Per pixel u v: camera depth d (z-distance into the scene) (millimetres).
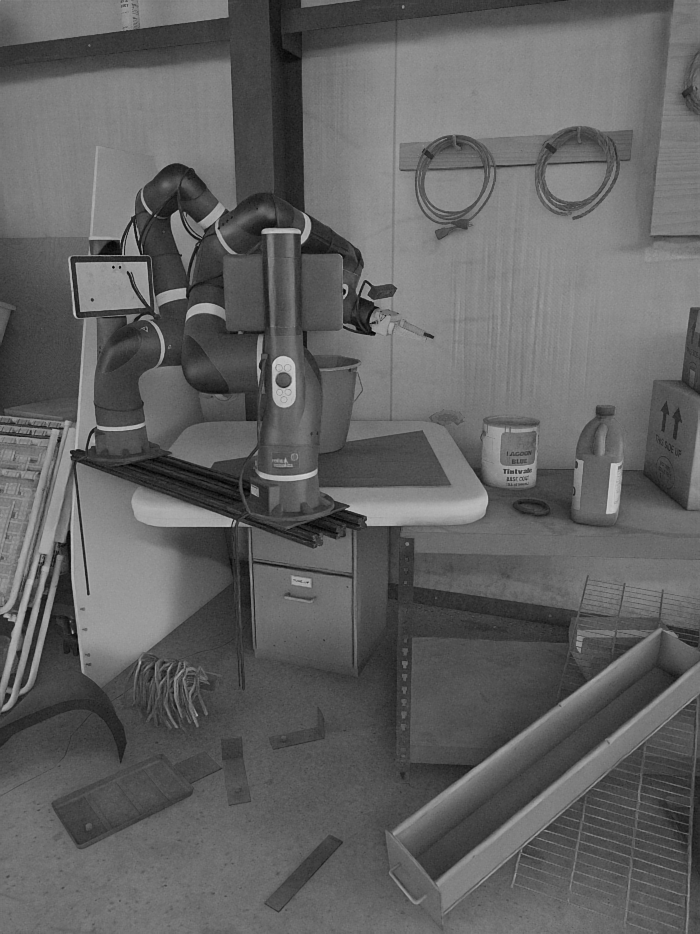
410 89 2623
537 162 2446
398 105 2650
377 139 2704
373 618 2681
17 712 2111
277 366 1582
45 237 3321
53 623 2964
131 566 2686
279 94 2712
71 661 2685
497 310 2706
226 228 1838
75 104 3105
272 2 2600
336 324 1619
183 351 1682
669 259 2458
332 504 1692
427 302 2791
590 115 2444
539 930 1606
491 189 2527
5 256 3386
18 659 2618
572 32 2407
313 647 2589
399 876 1703
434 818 1729
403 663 2434
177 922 1630
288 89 2730
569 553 1840
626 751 1911
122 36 2723
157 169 3040
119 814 1941
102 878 1746
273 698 2454
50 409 2916
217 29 2593
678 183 2211
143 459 2126
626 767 1992
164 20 2873
